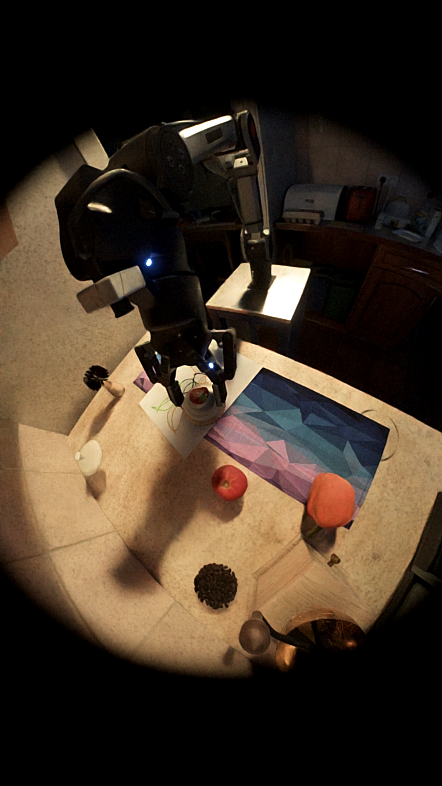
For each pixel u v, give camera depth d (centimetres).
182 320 15.3
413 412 90.1
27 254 20.6
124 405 43.7
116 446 38.5
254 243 39.2
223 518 26.7
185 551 25.0
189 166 9.6
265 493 27.2
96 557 19.8
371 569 16.5
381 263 67.6
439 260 44.5
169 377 21.6
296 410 32.4
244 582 20.6
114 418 42.6
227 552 23.7
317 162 61.0
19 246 18.6
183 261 14.1
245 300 50.2
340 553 19.4
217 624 17.3
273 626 10.9
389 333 97.8
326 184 70.4
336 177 63.5
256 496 27.4
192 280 14.6
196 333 17.6
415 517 17.9
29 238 19.3
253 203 28.2
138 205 8.7
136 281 9.7
